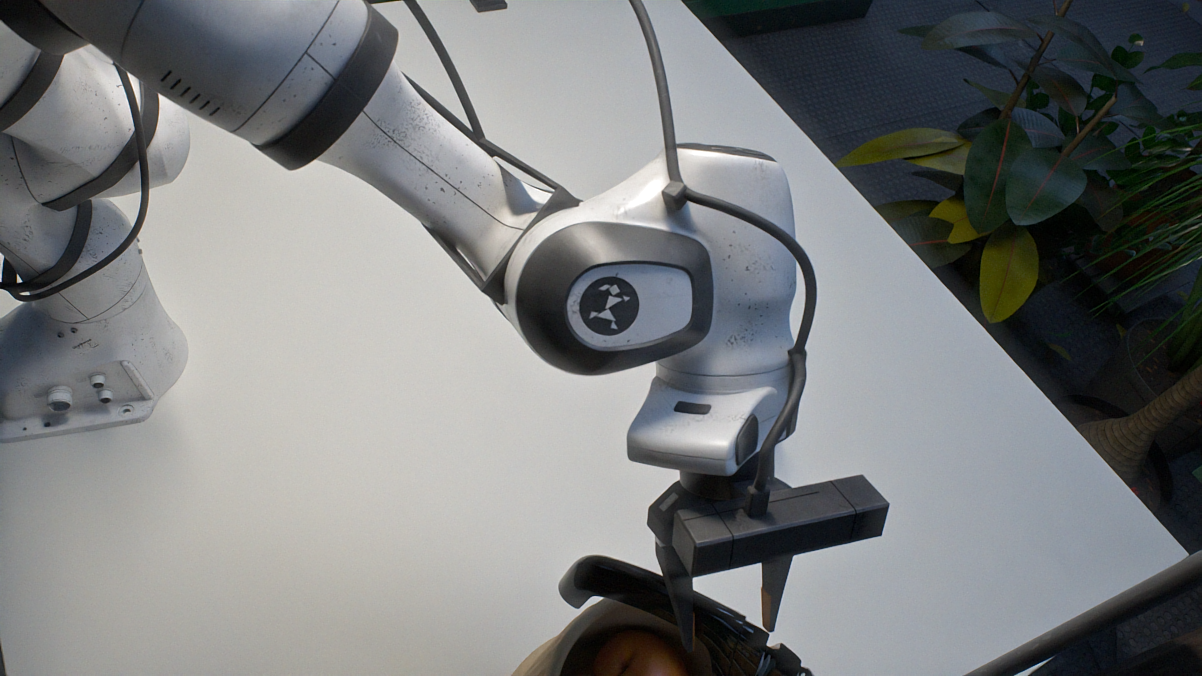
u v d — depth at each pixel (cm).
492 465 98.7
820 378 116.2
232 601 84.0
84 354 86.8
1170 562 108.5
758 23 311.3
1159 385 201.3
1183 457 227.1
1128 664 153.0
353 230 116.5
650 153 138.6
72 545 84.3
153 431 93.3
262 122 41.2
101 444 91.2
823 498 48.5
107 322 85.2
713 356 49.0
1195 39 388.0
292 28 38.7
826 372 117.1
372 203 120.3
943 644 95.6
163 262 107.3
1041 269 201.5
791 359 50.6
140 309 88.0
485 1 154.3
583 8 161.2
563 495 98.1
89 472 89.1
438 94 137.6
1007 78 332.4
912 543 103.0
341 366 103.0
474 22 151.7
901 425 113.9
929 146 175.0
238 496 90.7
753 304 48.0
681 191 45.4
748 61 304.0
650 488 100.8
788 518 46.9
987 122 174.4
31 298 78.6
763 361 49.0
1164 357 207.5
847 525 48.0
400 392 102.3
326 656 82.6
